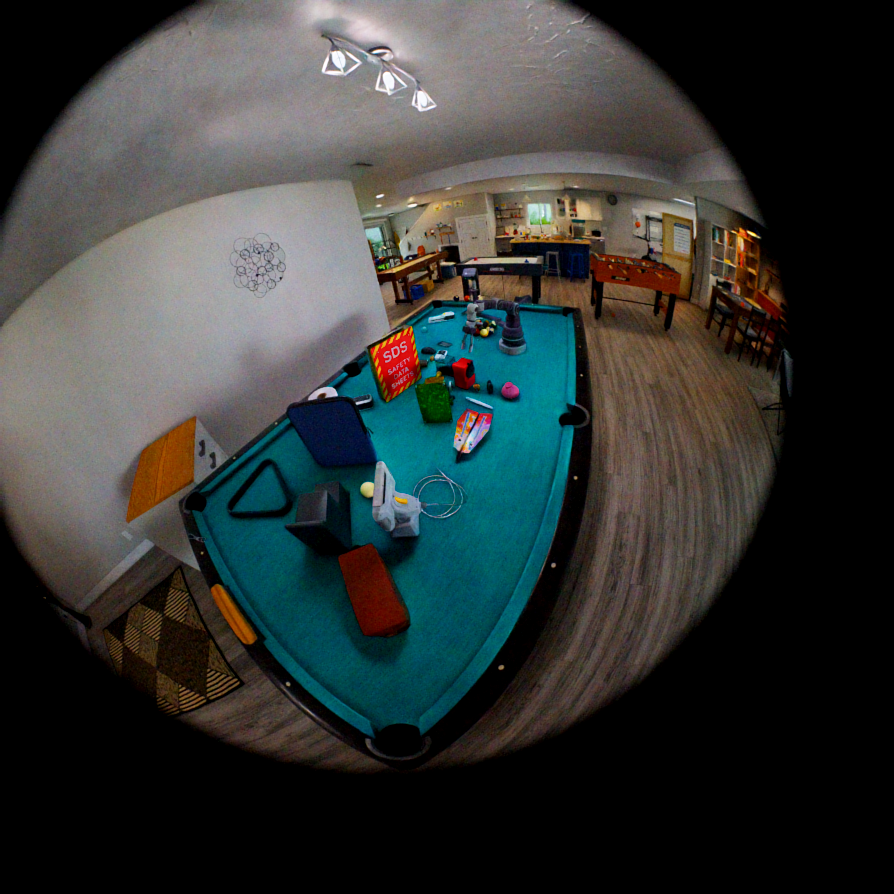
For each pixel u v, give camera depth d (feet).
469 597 1.337
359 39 1.007
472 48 1.124
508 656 0.711
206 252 4.887
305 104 2.290
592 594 1.752
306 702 0.516
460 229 21.816
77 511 2.045
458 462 2.618
